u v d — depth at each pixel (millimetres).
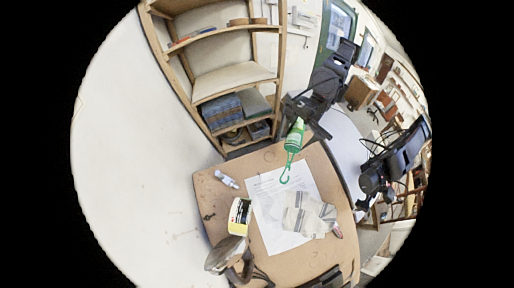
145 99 214
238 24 273
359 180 168
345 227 223
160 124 298
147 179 175
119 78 74
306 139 438
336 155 382
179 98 513
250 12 359
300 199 320
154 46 170
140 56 131
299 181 357
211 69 801
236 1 244
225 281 153
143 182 157
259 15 414
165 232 142
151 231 104
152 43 150
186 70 693
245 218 216
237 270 198
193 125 662
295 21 440
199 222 311
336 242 200
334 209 264
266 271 190
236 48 694
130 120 147
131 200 97
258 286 142
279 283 142
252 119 946
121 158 105
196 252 186
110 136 76
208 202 347
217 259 112
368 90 1033
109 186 51
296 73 1132
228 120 851
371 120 1455
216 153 1062
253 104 954
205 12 277
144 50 139
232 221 213
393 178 66
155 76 264
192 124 647
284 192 345
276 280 155
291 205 317
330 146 406
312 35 586
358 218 219
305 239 244
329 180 339
